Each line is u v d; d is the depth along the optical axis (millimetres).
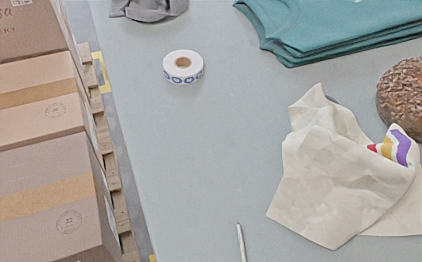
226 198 481
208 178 499
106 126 1404
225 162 515
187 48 666
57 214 860
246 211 470
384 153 420
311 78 623
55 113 1051
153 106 578
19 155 960
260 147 532
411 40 691
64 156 960
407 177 388
